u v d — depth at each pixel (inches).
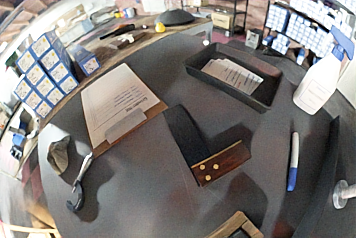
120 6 183.32
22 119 45.92
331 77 6.05
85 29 169.18
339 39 3.40
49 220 26.52
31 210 26.25
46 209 29.33
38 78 10.94
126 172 9.46
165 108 12.27
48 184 8.65
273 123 10.42
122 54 20.84
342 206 2.79
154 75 15.30
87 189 8.68
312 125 9.63
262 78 13.46
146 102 12.83
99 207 7.87
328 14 18.19
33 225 21.20
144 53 18.88
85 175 9.38
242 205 7.39
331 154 6.33
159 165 9.61
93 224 6.99
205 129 10.86
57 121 13.52
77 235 6.12
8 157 45.50
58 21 122.31
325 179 5.54
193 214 7.51
